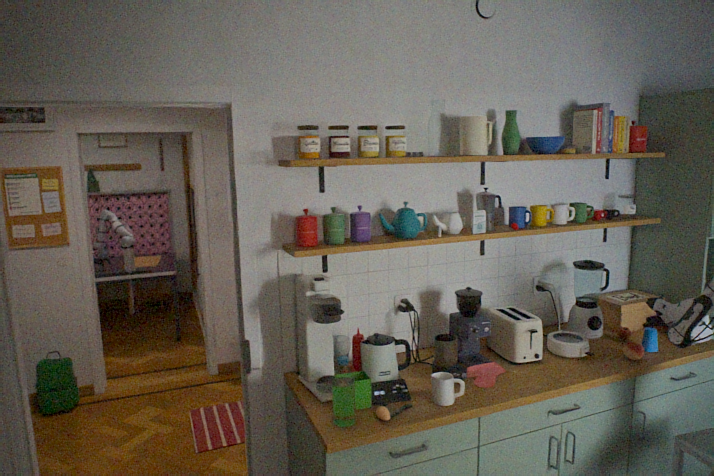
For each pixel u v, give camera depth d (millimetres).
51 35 1681
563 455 2040
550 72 2455
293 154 2044
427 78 2217
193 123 3926
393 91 2166
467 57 2276
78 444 3220
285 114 2010
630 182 2753
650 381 2177
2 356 1744
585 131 2416
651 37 2670
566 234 2621
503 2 2306
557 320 2680
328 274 2162
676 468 1916
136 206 5724
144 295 6368
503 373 2094
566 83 2500
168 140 6294
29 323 3690
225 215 4112
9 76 1653
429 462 1794
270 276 2077
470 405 1834
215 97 1891
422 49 2189
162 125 3832
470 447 1853
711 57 2863
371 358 1953
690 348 2296
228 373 4276
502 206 2457
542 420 1969
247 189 1981
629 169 2737
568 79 2502
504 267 2501
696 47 2807
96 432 3364
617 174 2709
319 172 2088
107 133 3742
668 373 2215
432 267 2348
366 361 1970
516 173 2461
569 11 2449
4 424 1731
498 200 2324
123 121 3742
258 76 1951
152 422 3488
